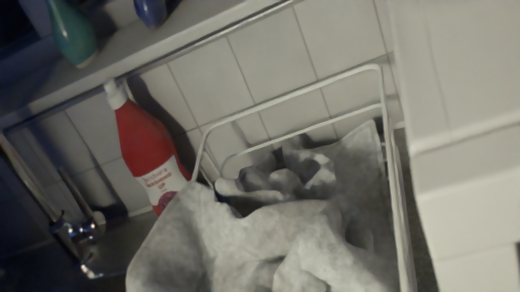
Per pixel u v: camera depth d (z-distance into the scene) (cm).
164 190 76.2
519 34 29.8
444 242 27.1
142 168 73.7
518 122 26.2
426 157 27.2
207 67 71.1
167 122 77.2
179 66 71.6
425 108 29.4
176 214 58.8
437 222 26.4
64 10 74.3
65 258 89.6
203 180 82.6
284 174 59.5
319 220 46.5
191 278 54.8
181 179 76.3
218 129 76.6
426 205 25.9
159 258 54.5
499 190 24.8
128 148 72.5
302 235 45.6
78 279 83.7
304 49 67.5
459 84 29.4
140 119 71.2
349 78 68.9
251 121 75.0
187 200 60.6
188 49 69.8
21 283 91.1
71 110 78.6
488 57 29.8
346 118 72.4
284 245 49.5
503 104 26.8
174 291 51.0
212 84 72.5
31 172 78.2
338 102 71.2
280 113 73.5
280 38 67.2
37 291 87.0
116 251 83.8
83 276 83.5
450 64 31.0
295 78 70.1
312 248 44.6
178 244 56.3
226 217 51.3
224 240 53.6
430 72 31.4
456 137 27.3
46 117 80.0
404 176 65.3
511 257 27.0
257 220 49.7
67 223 81.9
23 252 98.5
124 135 71.7
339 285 43.5
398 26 36.4
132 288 51.3
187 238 57.3
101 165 83.9
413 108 29.9
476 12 33.2
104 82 69.6
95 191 87.4
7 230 96.3
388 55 66.3
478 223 26.1
